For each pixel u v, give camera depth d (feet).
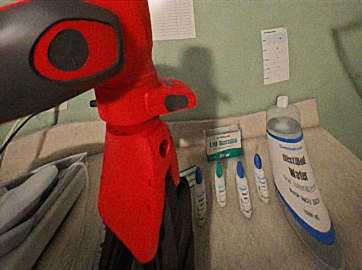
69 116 1.706
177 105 0.637
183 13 1.981
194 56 1.909
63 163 1.309
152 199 0.513
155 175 0.522
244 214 1.055
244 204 1.057
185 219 0.743
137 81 0.573
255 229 1.019
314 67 1.912
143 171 0.529
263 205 1.094
